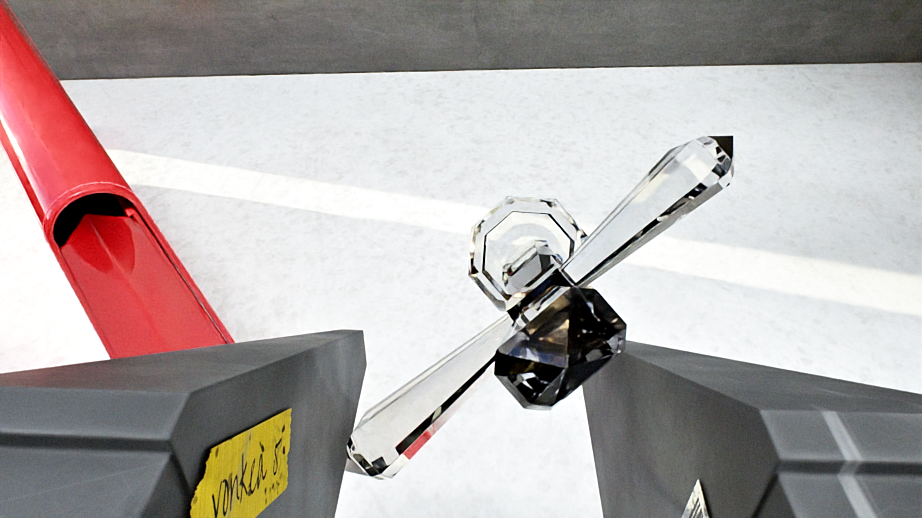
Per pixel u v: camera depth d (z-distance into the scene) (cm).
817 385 7.2
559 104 51.0
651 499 8.8
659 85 52.3
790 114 49.0
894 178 43.7
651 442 8.9
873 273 38.1
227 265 40.5
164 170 47.2
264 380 7.7
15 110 25.6
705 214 42.0
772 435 5.4
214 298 38.7
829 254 39.3
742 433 5.9
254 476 7.3
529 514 29.3
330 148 48.3
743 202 42.6
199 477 5.9
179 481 5.6
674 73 53.4
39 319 38.1
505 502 29.7
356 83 54.2
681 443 7.6
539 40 52.8
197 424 5.9
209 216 43.7
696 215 42.0
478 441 31.8
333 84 54.2
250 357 8.6
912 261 38.6
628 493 10.1
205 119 51.5
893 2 49.8
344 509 29.8
